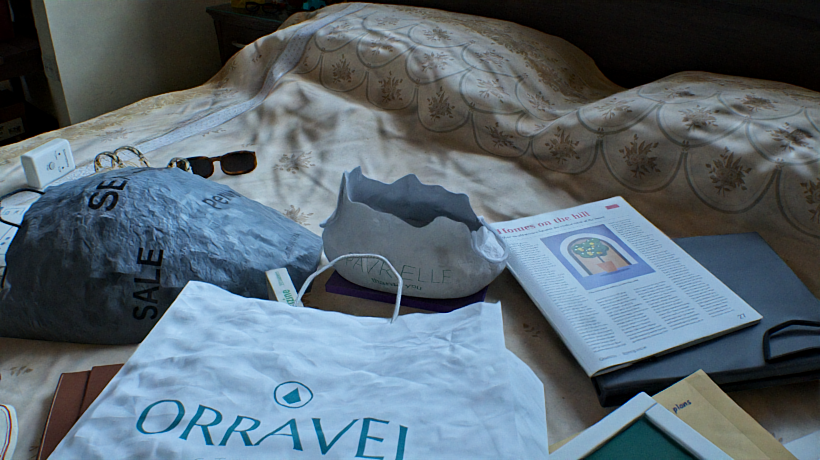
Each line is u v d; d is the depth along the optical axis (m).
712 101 0.907
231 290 0.680
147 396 0.405
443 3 1.657
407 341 0.499
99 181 0.693
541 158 1.041
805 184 0.745
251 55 1.420
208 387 0.412
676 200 0.890
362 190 0.758
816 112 0.847
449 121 1.131
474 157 1.064
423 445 0.360
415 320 0.539
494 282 0.757
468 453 0.353
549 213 0.832
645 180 0.924
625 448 0.487
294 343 0.487
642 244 0.753
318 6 1.913
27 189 0.738
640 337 0.605
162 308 0.646
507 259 0.745
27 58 1.888
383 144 1.113
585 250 0.748
